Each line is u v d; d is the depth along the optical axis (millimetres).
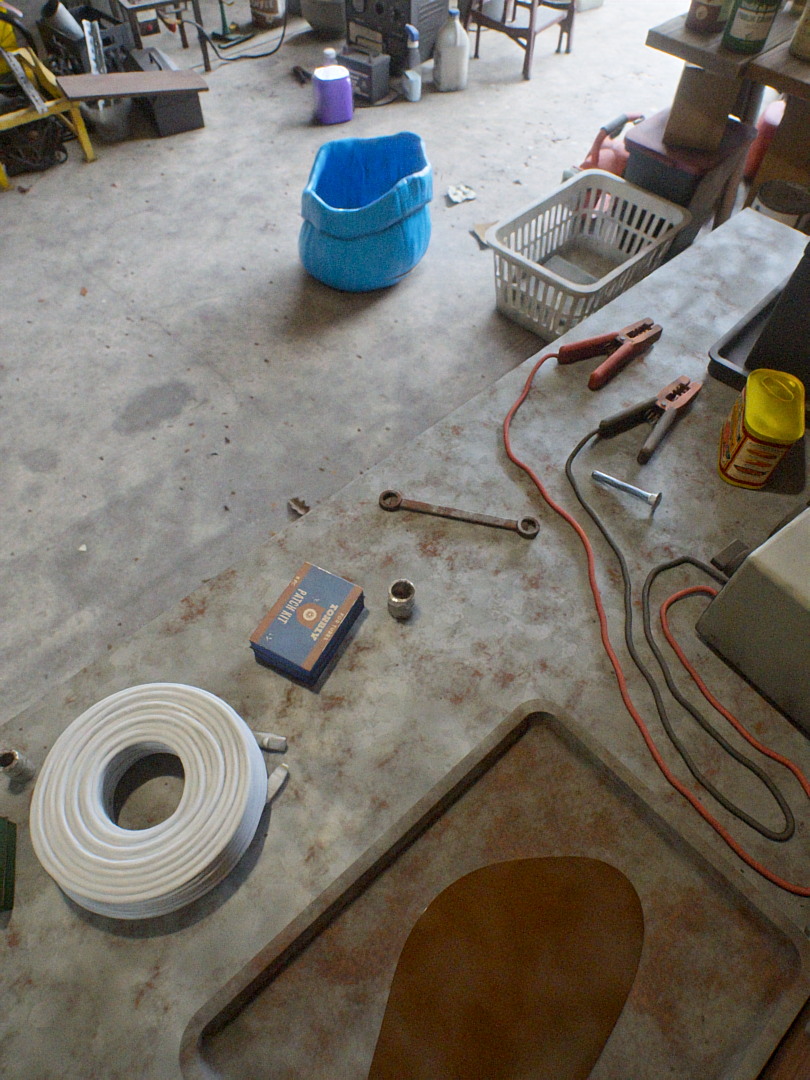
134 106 3100
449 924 525
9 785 582
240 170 2814
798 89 1746
